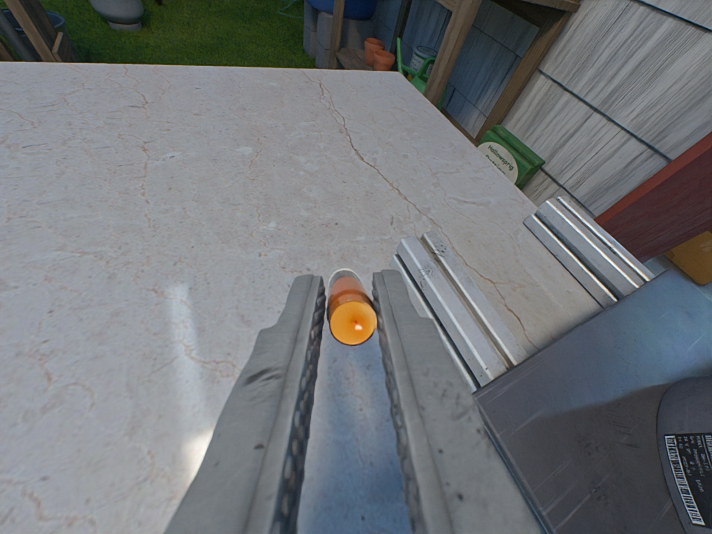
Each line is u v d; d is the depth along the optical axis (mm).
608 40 971
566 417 162
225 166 291
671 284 256
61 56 1178
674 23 829
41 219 215
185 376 175
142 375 170
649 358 201
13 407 150
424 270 212
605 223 611
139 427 156
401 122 425
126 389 165
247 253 236
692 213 684
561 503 137
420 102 481
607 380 183
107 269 203
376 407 187
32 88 300
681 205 625
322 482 159
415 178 348
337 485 159
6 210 213
